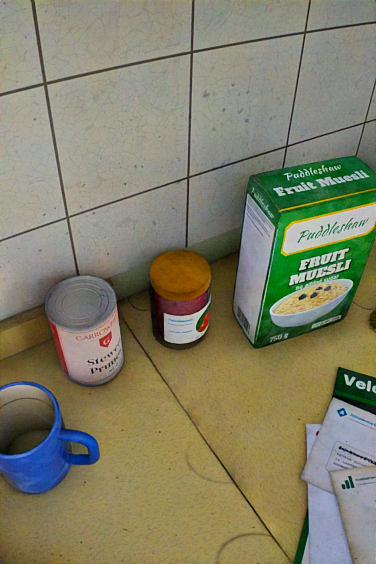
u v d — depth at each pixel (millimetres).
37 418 508
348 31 577
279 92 582
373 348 622
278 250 500
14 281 546
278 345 622
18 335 582
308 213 479
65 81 433
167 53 470
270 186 496
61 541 446
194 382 580
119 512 470
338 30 567
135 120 500
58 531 453
